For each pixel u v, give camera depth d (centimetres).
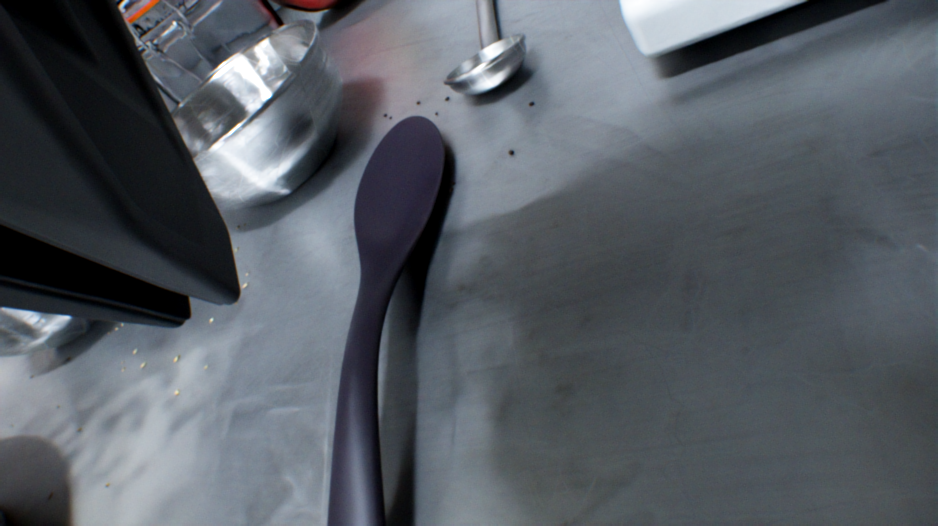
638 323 13.2
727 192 14.2
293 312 21.0
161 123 8.4
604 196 16.4
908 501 8.9
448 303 16.9
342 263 21.3
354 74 33.4
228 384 20.3
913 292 10.6
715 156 15.2
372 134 27.0
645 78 18.8
